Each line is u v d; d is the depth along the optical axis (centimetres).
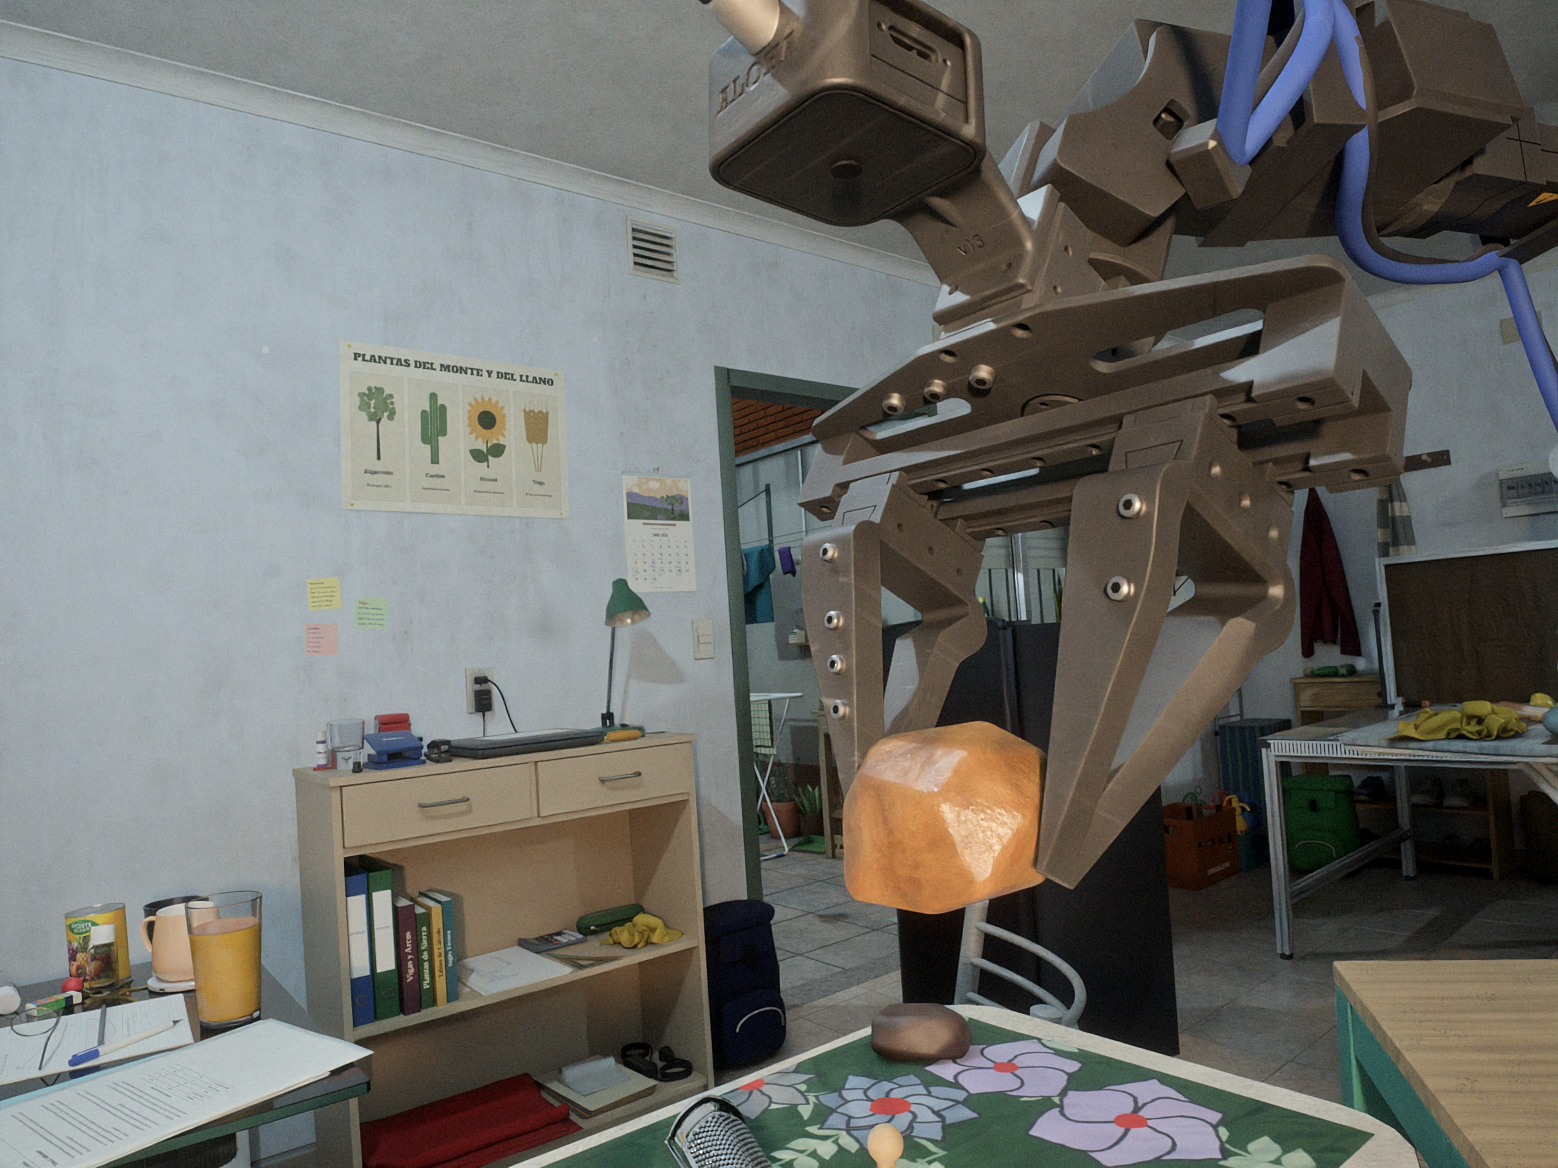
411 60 226.5
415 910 215.5
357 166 248.5
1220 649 19.0
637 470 293.7
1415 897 375.7
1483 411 413.9
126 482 210.4
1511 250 34.7
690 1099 59.8
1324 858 414.5
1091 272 23.1
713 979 267.5
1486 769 391.4
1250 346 19.7
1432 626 397.8
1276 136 26.2
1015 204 21.5
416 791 210.5
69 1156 82.2
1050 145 23.7
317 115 241.7
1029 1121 53.9
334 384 240.5
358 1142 196.3
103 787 202.6
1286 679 482.8
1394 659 409.4
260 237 232.2
